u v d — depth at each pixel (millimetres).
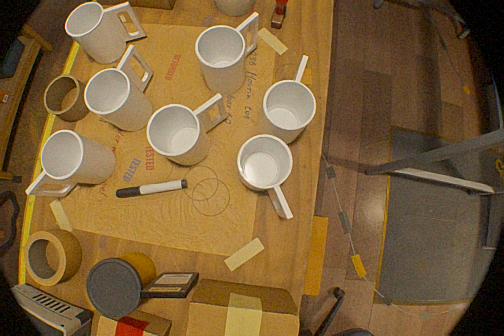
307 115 389
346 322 1188
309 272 1012
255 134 452
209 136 451
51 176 339
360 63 1408
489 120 1361
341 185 1297
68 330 323
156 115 355
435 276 1218
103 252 419
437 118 1358
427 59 1420
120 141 450
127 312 325
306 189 437
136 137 451
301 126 350
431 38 1448
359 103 1368
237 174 440
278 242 423
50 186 437
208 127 429
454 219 1267
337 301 1130
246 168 436
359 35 1439
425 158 824
